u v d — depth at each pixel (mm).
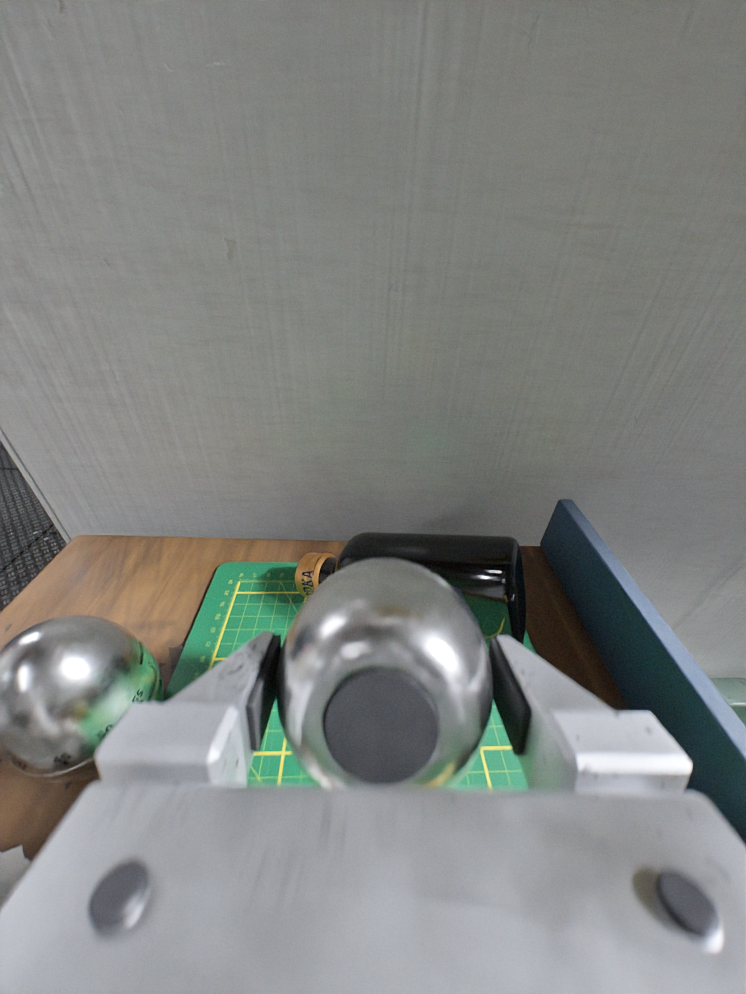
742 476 326
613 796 55
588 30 174
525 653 96
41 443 306
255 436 302
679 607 439
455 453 312
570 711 73
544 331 254
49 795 165
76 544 294
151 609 247
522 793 56
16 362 266
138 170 203
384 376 272
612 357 264
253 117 191
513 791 57
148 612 245
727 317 248
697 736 162
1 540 1478
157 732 67
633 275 234
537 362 266
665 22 172
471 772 175
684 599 430
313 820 52
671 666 177
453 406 286
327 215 215
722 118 191
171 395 281
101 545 294
